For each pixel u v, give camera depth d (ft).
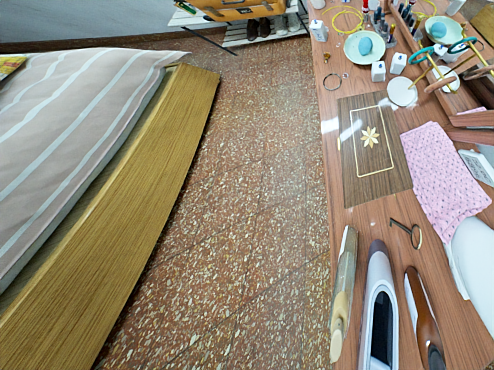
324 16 2.089
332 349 0.610
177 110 3.093
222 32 5.064
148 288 2.586
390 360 0.708
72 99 2.296
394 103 1.470
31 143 2.078
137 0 3.846
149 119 2.776
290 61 4.621
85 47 4.612
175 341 2.399
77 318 2.205
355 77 1.604
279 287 2.522
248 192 3.024
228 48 4.788
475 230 0.893
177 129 3.033
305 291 2.504
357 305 0.895
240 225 2.816
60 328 2.140
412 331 0.874
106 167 2.489
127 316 2.507
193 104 3.360
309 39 5.116
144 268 2.667
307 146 3.438
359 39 1.764
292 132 3.580
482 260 0.803
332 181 1.137
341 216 1.045
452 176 1.148
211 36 5.009
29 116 2.137
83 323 2.233
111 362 2.390
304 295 2.490
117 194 2.405
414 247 0.980
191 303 2.503
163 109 2.923
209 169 3.204
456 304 0.917
